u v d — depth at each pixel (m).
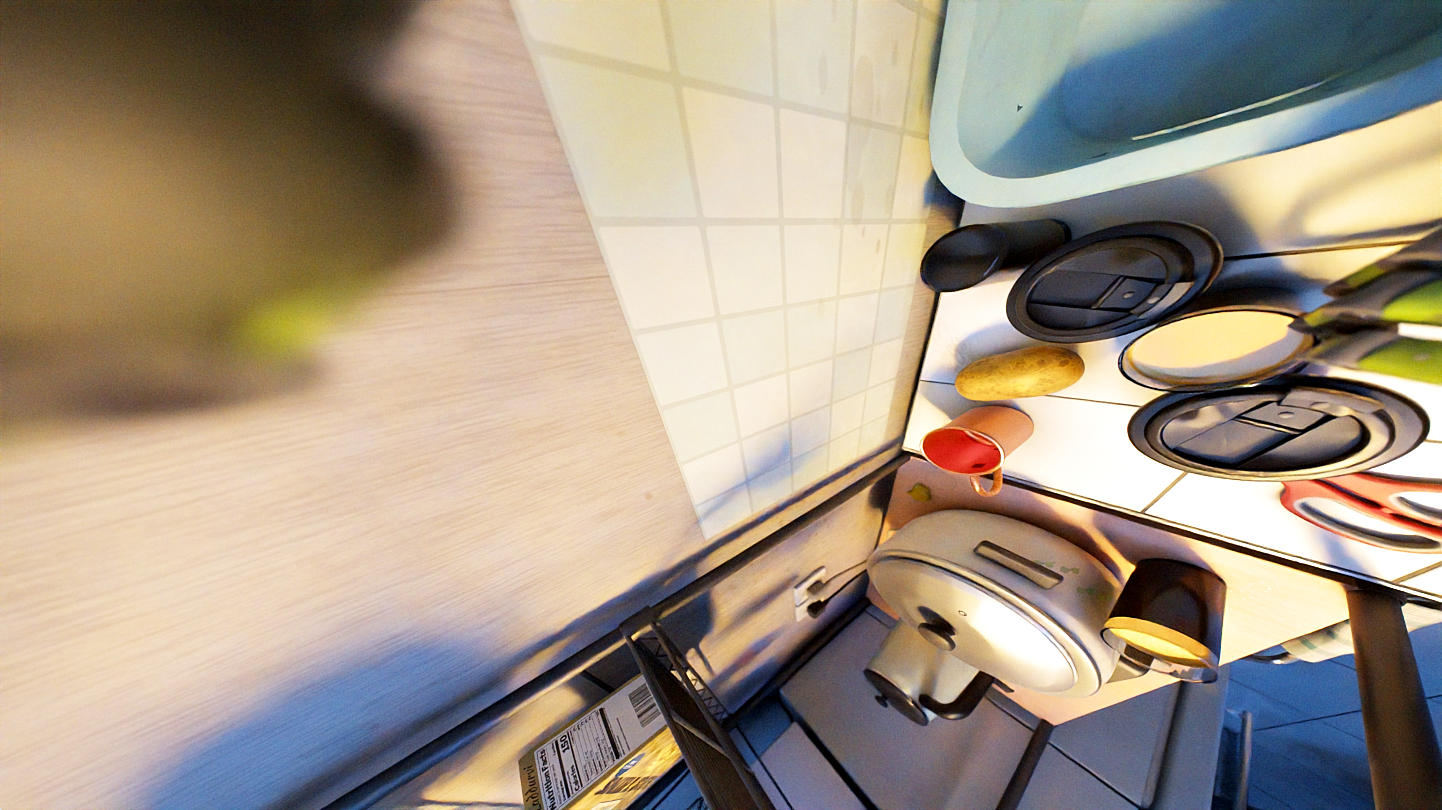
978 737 0.614
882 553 0.458
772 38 0.176
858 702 0.688
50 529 0.118
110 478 0.120
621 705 0.289
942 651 0.588
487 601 0.236
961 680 0.566
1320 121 0.134
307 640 0.182
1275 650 0.862
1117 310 0.211
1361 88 0.126
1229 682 0.977
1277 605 0.294
